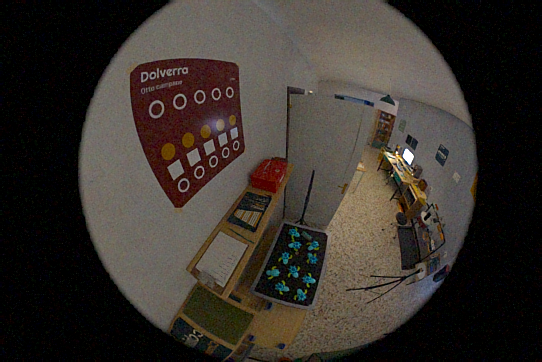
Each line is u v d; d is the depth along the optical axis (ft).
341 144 4.051
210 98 1.109
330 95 15.944
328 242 3.203
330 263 4.904
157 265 0.592
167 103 0.667
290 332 1.214
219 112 1.311
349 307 2.553
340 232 6.389
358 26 1.088
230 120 1.544
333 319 2.200
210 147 1.327
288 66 3.013
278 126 3.395
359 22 0.901
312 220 7.037
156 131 0.653
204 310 0.709
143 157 0.581
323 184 5.287
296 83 4.242
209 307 0.779
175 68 0.572
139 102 0.411
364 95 13.722
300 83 4.876
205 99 1.051
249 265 3.300
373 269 3.954
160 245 0.711
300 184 5.752
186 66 0.662
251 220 1.727
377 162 13.036
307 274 2.456
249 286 2.618
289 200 6.669
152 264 0.534
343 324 1.749
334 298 3.231
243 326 0.626
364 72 5.279
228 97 1.366
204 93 1.007
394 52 1.376
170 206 0.891
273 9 1.049
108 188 0.253
